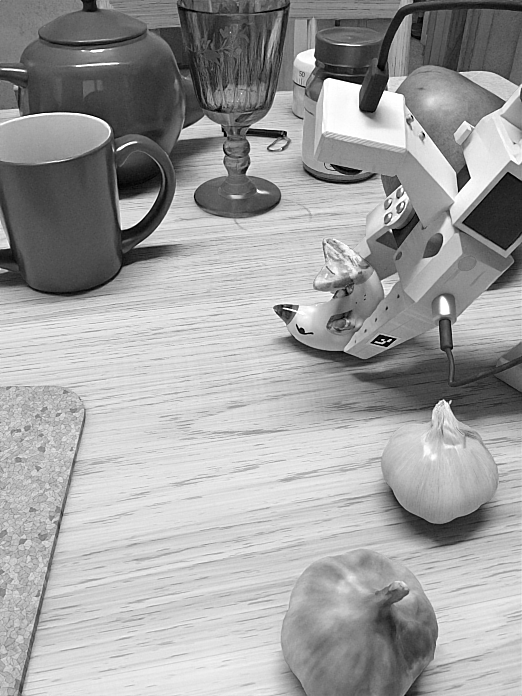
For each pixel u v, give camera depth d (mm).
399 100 269
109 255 425
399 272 308
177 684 235
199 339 390
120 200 529
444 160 291
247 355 379
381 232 333
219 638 248
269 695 232
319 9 793
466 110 377
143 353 380
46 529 281
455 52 2258
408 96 389
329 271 338
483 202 268
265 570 271
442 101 379
